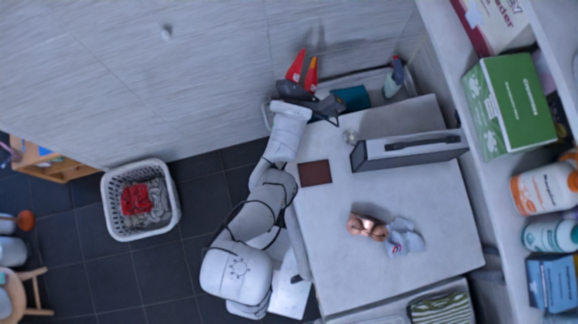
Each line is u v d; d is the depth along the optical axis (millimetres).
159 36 981
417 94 1632
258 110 1751
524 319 683
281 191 862
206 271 609
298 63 958
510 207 727
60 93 1097
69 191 2176
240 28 1055
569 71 444
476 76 707
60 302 2051
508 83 661
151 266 2087
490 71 666
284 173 918
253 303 625
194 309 2039
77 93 1133
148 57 1066
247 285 603
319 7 1048
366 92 1530
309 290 2047
